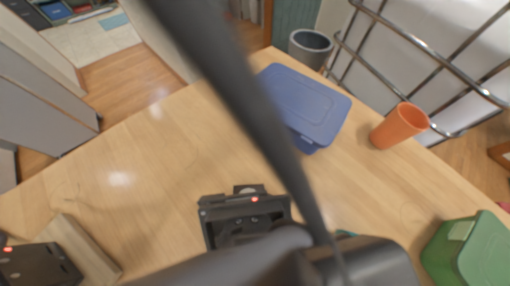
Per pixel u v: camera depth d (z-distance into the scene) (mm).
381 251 63
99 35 2139
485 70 419
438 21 485
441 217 260
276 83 293
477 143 1587
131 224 222
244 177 275
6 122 739
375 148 326
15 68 713
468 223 194
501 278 152
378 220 253
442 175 305
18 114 752
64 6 2191
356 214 256
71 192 234
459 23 439
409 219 256
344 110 271
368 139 337
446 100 552
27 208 213
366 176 292
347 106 277
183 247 215
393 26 608
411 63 624
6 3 1840
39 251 157
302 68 448
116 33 2177
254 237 68
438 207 269
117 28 2261
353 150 320
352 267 59
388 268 58
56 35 2123
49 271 146
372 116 374
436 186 291
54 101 876
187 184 261
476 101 472
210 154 292
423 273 214
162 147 291
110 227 217
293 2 1482
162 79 1684
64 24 2319
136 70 1741
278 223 93
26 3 1934
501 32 370
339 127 251
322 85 301
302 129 243
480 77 436
